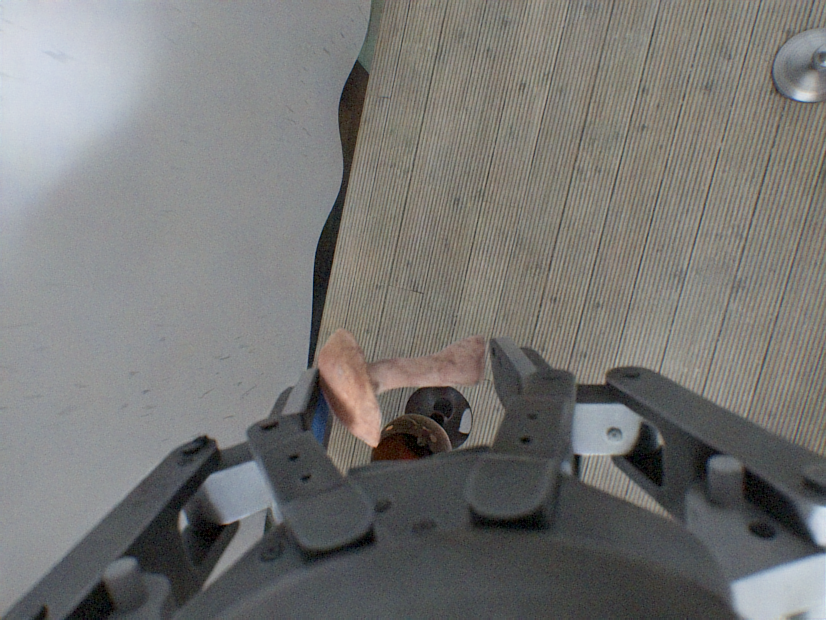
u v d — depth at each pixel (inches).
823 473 2.92
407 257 19.61
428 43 18.98
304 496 3.32
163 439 13.15
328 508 2.99
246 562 3.13
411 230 19.51
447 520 3.20
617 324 17.64
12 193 8.63
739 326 16.61
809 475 2.93
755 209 16.33
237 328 15.62
